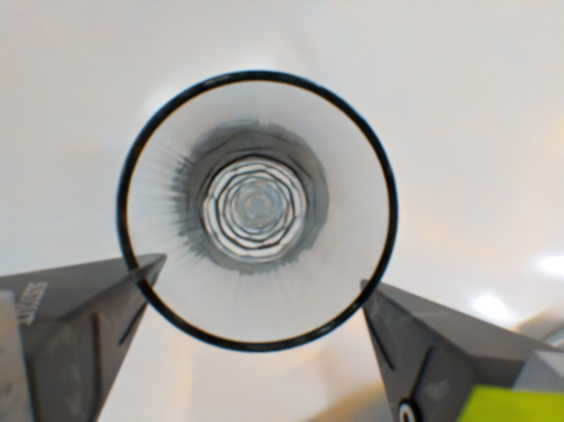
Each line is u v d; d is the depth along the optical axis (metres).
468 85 0.257
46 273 0.062
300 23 0.245
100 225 0.237
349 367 0.256
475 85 0.258
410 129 0.254
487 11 0.257
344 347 0.255
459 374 0.050
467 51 0.256
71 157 0.234
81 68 0.233
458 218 0.260
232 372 0.248
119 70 0.235
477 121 0.259
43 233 0.234
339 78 0.249
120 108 0.236
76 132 0.234
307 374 0.253
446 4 0.254
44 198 0.233
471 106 0.258
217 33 0.240
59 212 0.235
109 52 0.234
